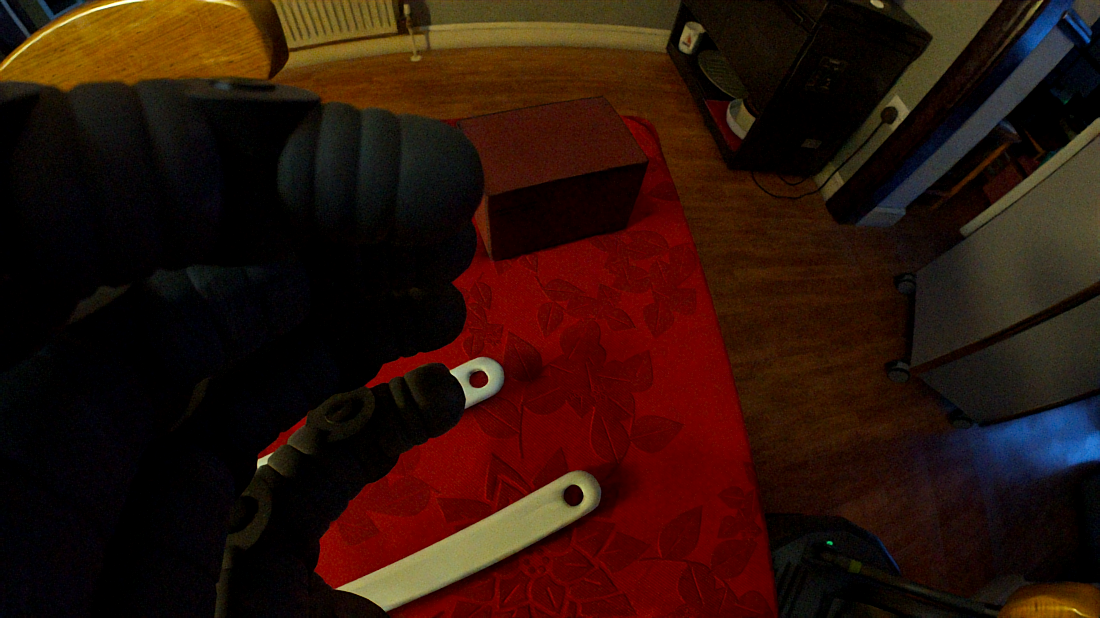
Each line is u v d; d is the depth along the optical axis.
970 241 0.834
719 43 1.135
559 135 0.163
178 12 0.188
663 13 1.424
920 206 1.345
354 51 1.418
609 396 0.169
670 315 0.188
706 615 0.131
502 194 0.149
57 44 0.172
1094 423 0.944
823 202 1.267
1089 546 0.645
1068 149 0.525
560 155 0.158
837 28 0.729
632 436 0.162
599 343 0.179
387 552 0.135
